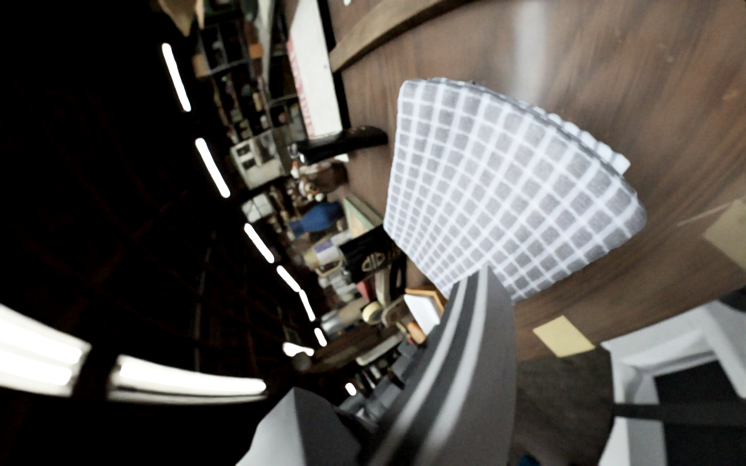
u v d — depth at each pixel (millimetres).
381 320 390
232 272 3608
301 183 333
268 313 2868
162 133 838
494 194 63
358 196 383
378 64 117
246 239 3704
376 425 142
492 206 66
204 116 1520
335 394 3135
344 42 105
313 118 324
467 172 73
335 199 586
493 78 50
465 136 62
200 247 2664
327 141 164
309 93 264
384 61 108
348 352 1858
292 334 3944
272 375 1194
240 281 3752
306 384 2808
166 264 1436
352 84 174
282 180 3394
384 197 281
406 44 76
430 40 59
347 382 3464
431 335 241
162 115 889
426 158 86
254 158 2685
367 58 120
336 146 164
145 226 664
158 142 1074
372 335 1854
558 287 66
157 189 1377
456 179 81
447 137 68
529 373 557
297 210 3879
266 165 2721
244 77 1513
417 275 305
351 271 241
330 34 120
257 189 3210
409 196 117
